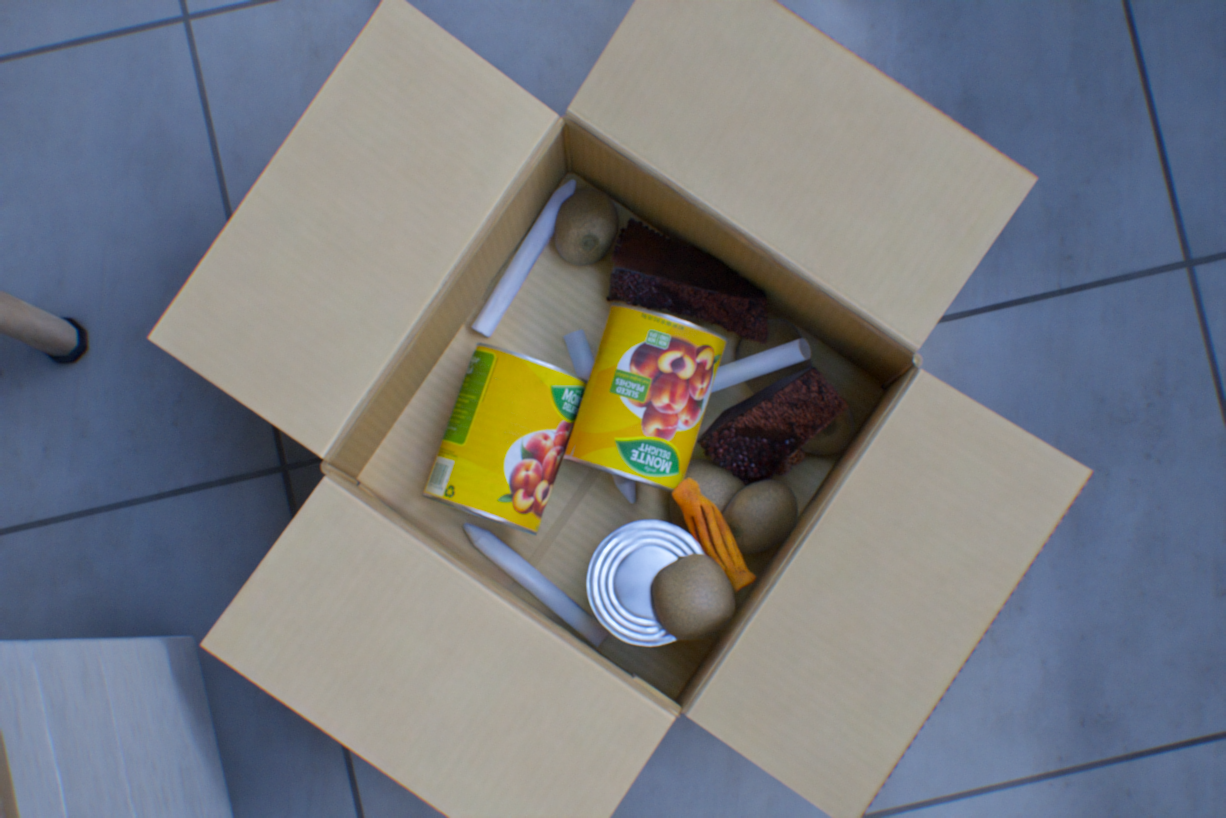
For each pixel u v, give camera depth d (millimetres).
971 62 1884
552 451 1799
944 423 1658
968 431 1652
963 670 1856
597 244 1823
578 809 1631
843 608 1645
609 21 1885
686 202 1686
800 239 1670
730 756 1851
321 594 1644
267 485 1862
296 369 1660
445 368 1862
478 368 1801
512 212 1732
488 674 1646
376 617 1645
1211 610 1859
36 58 1881
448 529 1854
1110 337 1871
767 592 1668
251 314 1649
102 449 1863
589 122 1680
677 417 1778
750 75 1653
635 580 1752
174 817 1564
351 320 1665
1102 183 1879
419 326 1680
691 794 1849
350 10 1884
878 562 1646
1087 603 1859
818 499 1740
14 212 1874
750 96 1656
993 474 1638
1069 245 1876
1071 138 1881
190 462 1863
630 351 1776
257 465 1863
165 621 1856
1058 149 1880
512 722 1640
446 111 1666
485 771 1628
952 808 1850
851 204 1659
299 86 1881
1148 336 1872
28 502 1861
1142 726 1854
